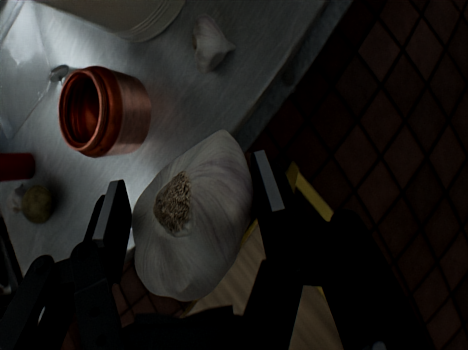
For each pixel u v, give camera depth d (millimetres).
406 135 742
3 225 2256
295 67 876
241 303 351
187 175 125
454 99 591
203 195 117
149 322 79
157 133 501
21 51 798
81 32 641
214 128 434
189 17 473
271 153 1124
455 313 468
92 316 79
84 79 515
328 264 74
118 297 1596
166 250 122
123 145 473
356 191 870
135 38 519
